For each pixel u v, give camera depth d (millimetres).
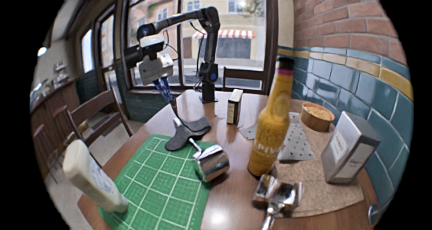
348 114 161
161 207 145
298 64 788
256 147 196
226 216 146
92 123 1497
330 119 316
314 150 263
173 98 318
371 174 102
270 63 1001
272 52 936
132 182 176
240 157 271
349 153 121
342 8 168
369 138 88
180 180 205
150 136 319
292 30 790
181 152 275
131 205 129
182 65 1252
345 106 310
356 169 117
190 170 230
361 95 212
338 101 358
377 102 130
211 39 443
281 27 804
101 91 1611
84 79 1621
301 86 754
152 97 1408
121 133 1383
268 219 116
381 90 107
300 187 136
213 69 486
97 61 1332
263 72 930
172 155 264
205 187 196
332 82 399
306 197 151
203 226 128
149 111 1536
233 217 144
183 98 601
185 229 117
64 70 987
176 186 191
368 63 150
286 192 140
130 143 284
